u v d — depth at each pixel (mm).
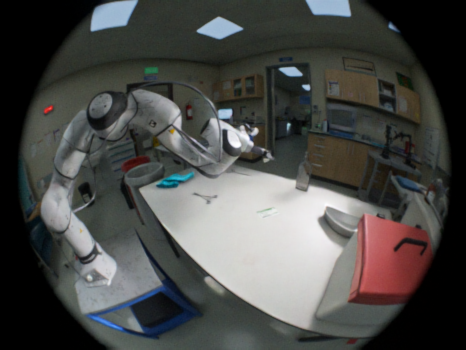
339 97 1725
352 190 1905
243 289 275
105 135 255
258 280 298
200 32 1490
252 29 1489
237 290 273
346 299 103
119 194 2100
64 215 140
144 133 5696
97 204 1717
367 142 1520
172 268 959
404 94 672
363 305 69
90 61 851
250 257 374
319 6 483
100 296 162
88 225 1189
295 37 1553
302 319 162
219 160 433
